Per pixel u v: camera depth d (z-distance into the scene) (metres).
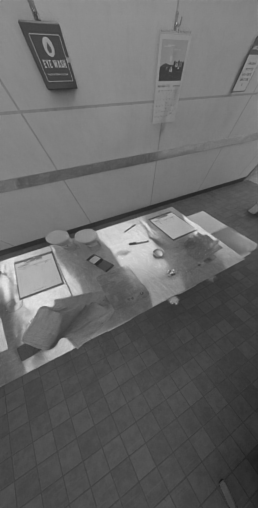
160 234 0.797
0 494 0.764
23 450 0.851
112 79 0.801
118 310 0.551
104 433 0.890
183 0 0.671
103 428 0.903
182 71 0.890
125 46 0.718
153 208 2.272
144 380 1.040
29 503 0.748
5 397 0.985
